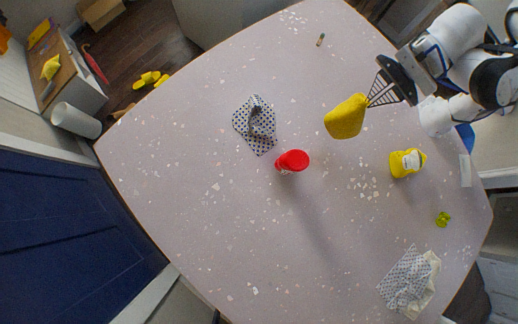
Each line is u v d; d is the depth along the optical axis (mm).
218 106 623
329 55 687
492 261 1093
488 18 866
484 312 1259
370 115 659
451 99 520
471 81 214
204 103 622
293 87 652
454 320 1243
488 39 902
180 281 1120
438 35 226
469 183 657
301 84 656
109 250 812
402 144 652
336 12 737
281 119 630
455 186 648
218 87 634
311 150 621
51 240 512
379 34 738
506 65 143
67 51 962
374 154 636
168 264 1212
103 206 1031
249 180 594
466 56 220
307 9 724
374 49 717
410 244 594
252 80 646
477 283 1334
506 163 774
